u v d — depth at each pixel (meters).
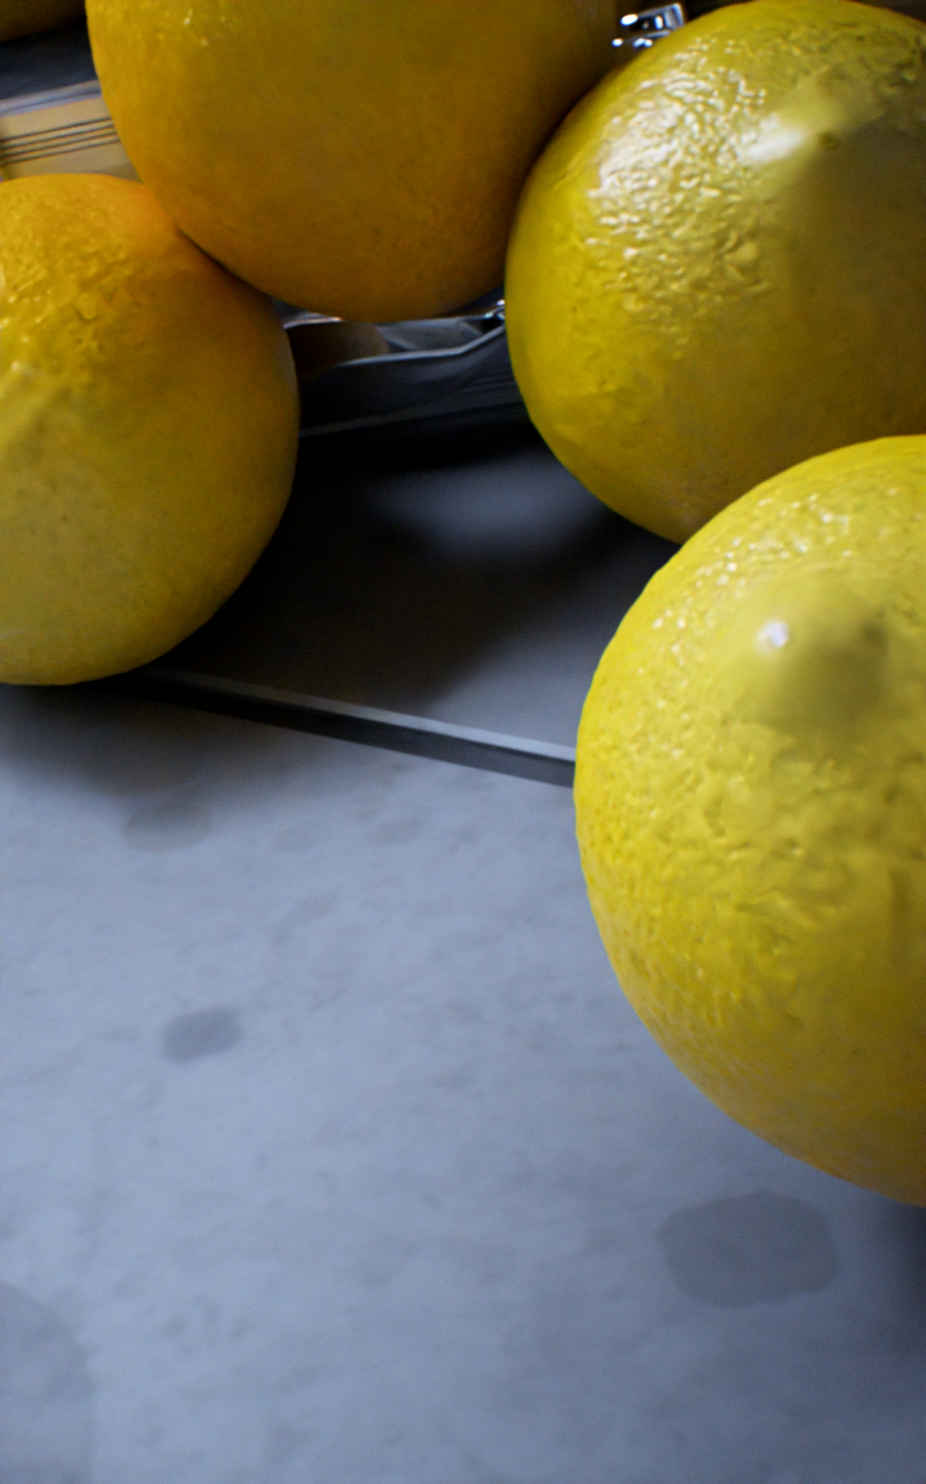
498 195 0.352
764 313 0.317
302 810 0.349
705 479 0.332
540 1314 0.267
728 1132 0.281
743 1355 0.256
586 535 0.385
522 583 0.380
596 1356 0.261
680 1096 0.287
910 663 0.217
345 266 0.356
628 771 0.233
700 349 0.321
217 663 0.384
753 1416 0.250
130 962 0.332
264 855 0.343
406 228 0.351
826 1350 0.254
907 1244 0.262
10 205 0.374
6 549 0.356
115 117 0.363
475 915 0.321
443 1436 0.258
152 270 0.365
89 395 0.354
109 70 0.357
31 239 0.366
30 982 0.334
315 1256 0.282
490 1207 0.281
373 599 0.387
